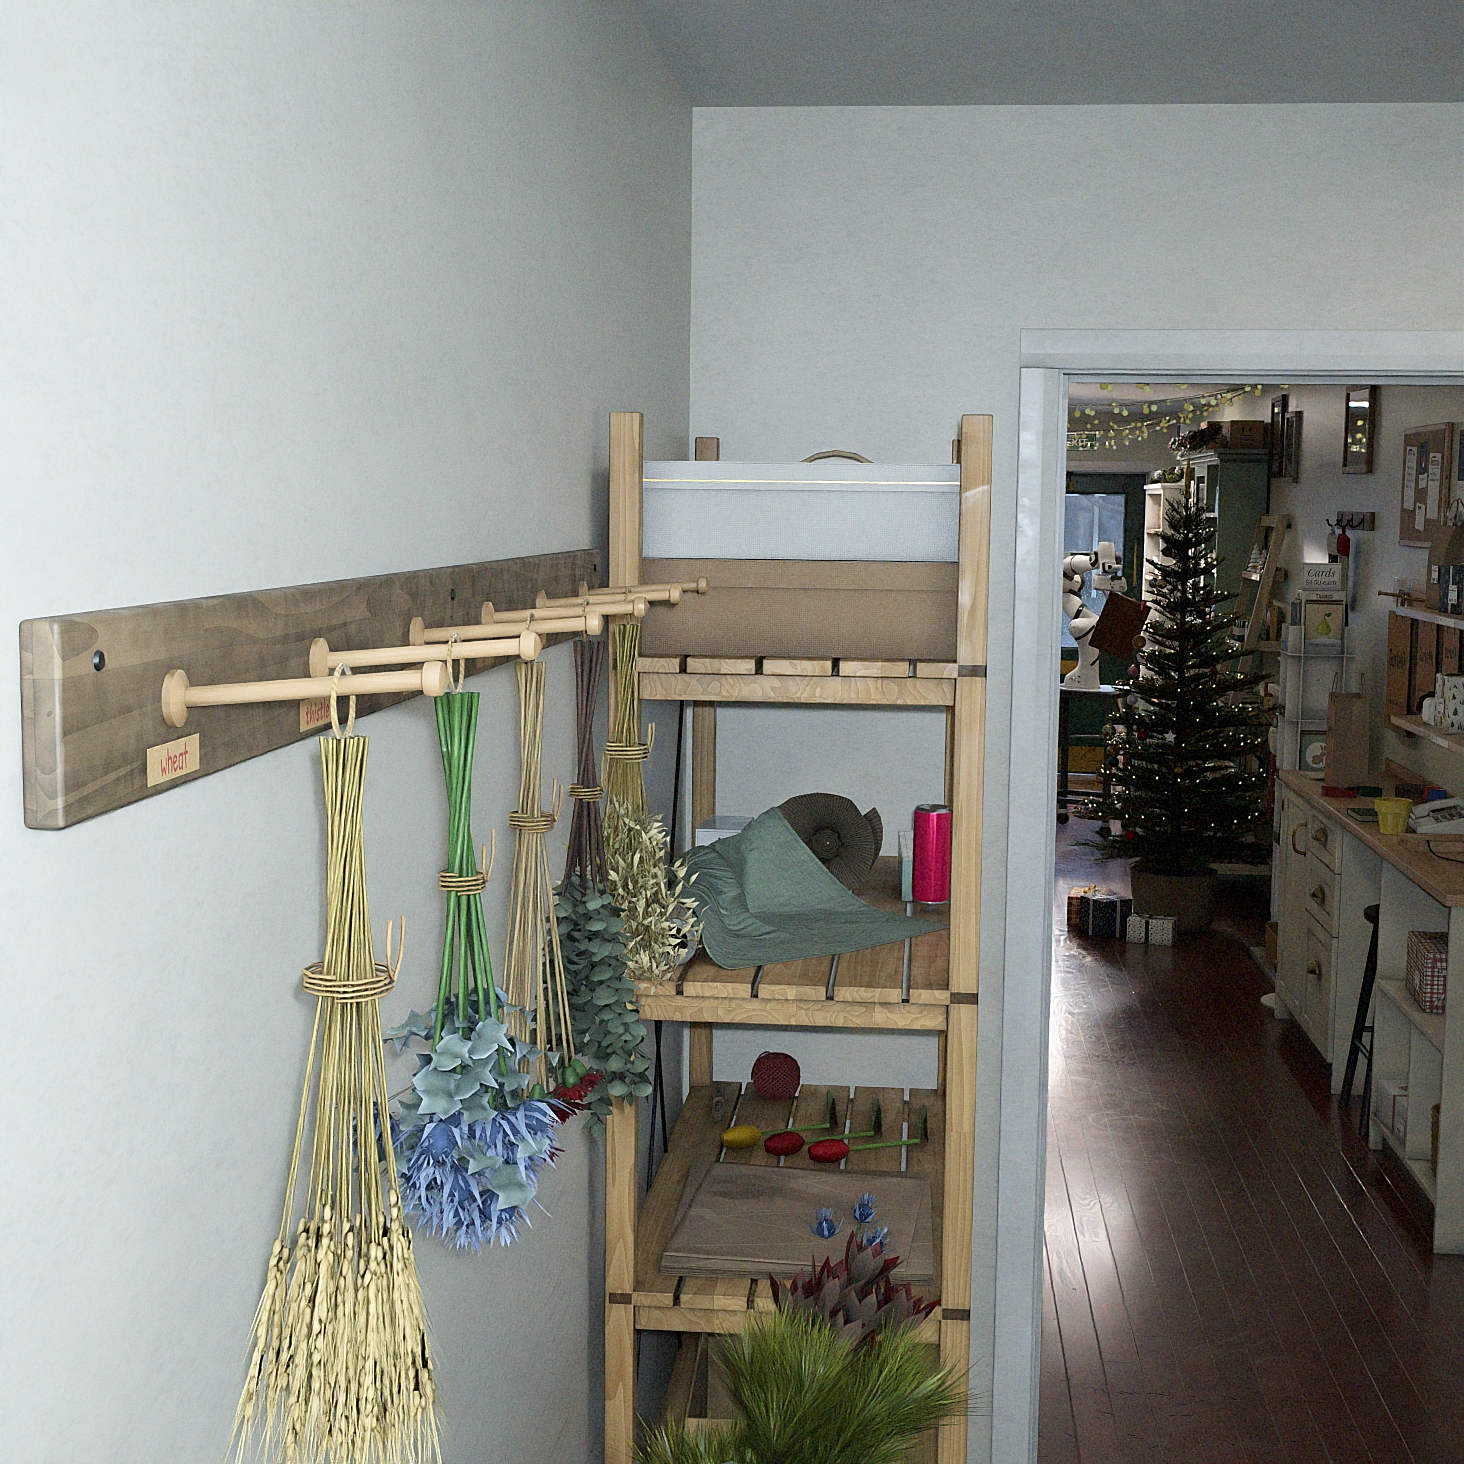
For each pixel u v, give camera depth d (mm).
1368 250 3202
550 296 2091
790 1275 2519
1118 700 12751
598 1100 1733
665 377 3013
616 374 2542
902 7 2604
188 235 1072
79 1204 959
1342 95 3123
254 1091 1209
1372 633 7646
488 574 1729
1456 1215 5087
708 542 2419
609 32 2430
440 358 1628
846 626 2411
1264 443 10203
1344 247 3205
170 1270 1079
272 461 1217
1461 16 2616
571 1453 2381
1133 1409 4200
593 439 2379
